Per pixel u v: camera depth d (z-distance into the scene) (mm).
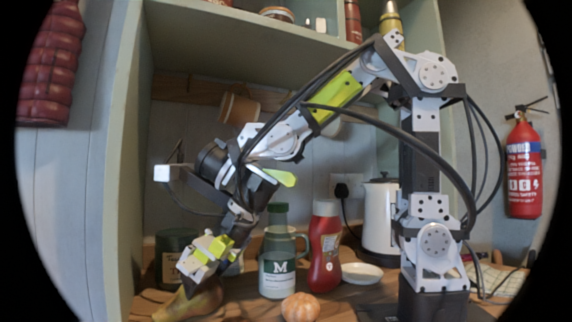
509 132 746
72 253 467
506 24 742
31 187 441
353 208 817
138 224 470
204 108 637
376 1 777
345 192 770
